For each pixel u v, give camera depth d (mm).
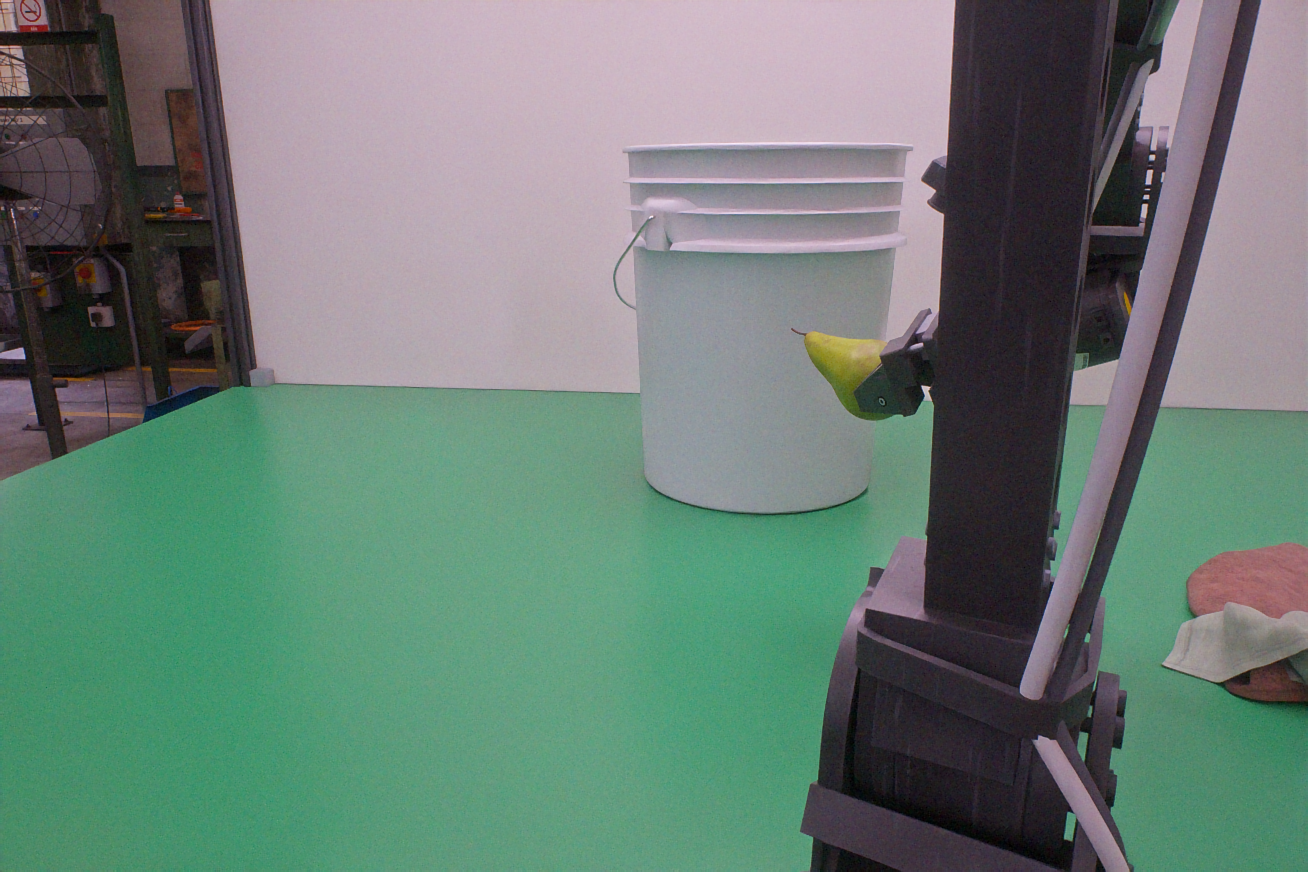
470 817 507
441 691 630
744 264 866
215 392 4085
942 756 275
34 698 624
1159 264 184
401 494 1013
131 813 511
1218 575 743
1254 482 1038
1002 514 254
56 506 981
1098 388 1368
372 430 1263
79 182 2147
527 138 1375
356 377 1522
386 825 501
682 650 682
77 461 1134
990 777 269
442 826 500
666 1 1295
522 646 689
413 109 1385
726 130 1334
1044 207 216
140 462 1129
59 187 2144
